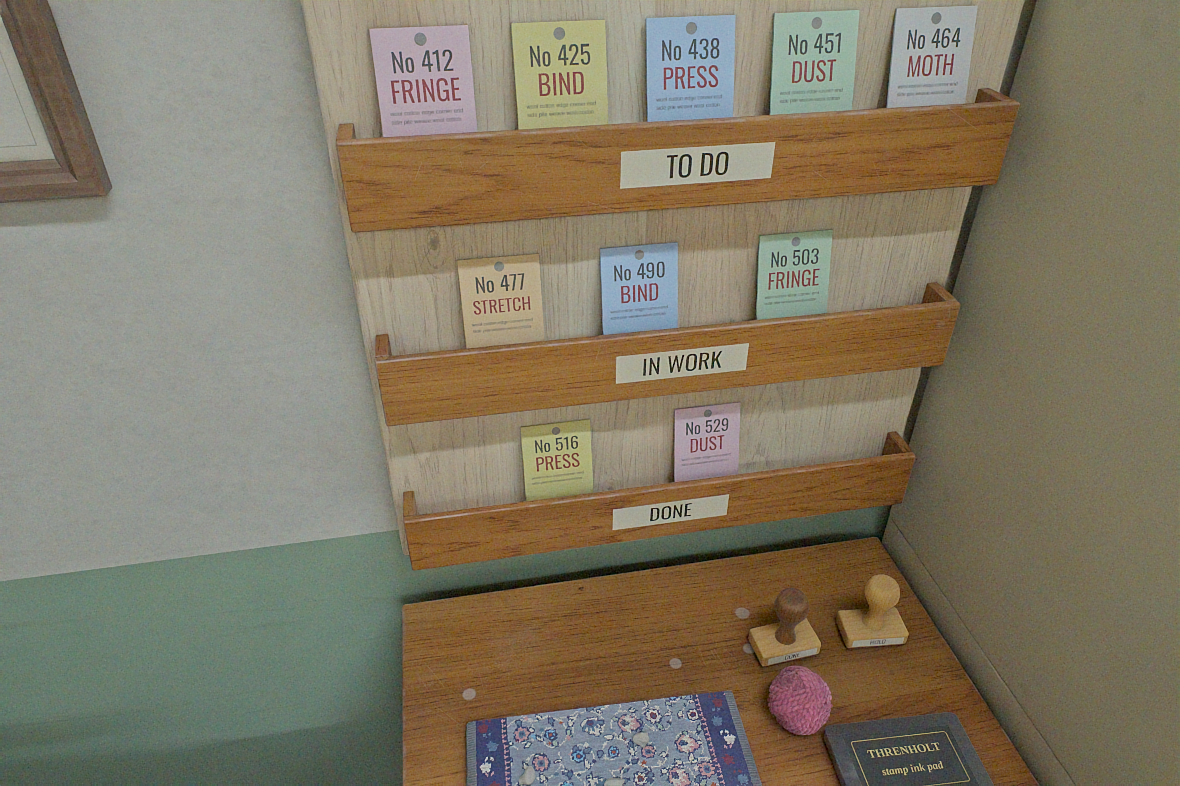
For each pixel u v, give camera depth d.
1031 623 0.691
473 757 0.699
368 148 0.528
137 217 0.601
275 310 0.663
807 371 0.702
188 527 0.770
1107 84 0.554
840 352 0.697
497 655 0.795
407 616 0.833
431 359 0.625
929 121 0.591
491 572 0.880
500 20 0.536
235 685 0.905
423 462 0.731
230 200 0.607
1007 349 0.684
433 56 0.536
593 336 0.648
